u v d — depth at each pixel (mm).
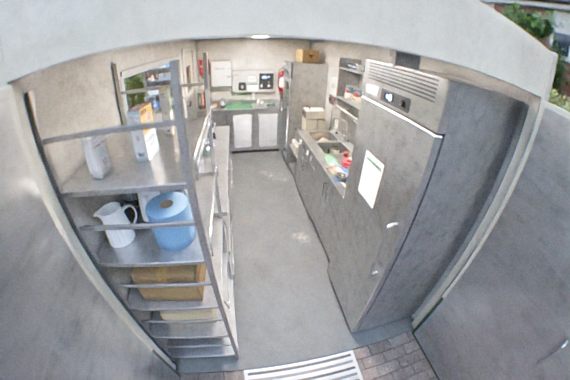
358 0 471
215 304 1170
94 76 909
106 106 1062
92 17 367
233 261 2390
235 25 464
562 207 652
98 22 379
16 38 308
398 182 1163
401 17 504
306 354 1683
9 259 343
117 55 1120
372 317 1677
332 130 3669
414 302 1731
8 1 245
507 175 1011
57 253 549
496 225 1053
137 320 1141
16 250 374
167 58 2170
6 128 351
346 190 1804
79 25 365
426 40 545
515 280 896
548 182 728
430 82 854
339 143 3075
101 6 361
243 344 1735
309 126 3586
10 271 338
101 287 837
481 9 498
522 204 885
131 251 955
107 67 1026
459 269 1376
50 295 474
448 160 957
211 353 1549
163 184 744
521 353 743
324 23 493
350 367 1578
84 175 772
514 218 934
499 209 1035
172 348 1534
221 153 2645
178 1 407
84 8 348
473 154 974
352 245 1746
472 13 506
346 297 1876
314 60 3555
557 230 675
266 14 462
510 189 959
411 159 1047
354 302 1724
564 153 628
